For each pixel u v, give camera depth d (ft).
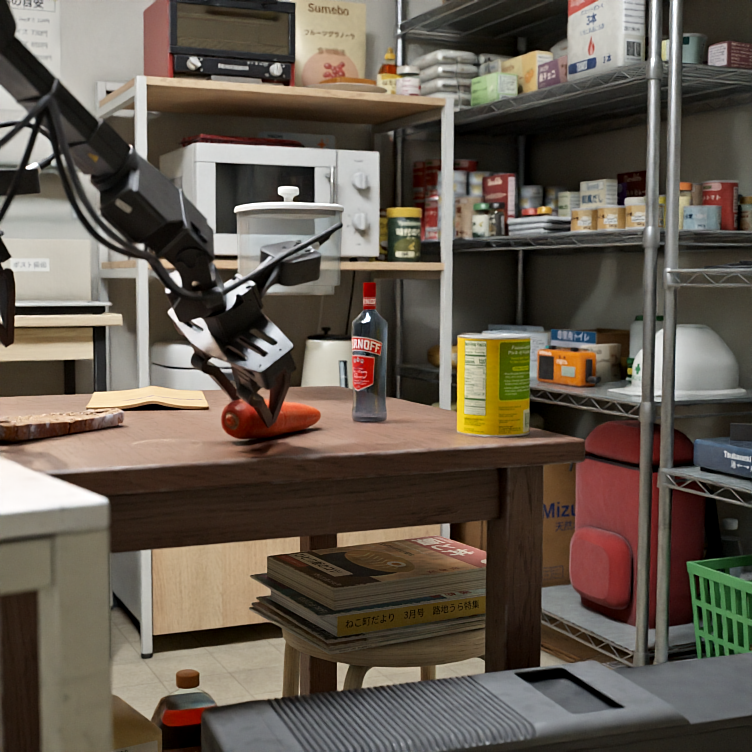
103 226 3.084
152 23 9.345
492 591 4.085
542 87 9.040
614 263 10.333
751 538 8.862
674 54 7.297
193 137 9.270
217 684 8.342
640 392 8.208
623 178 9.783
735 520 8.684
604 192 9.426
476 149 11.399
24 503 2.195
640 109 9.596
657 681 3.787
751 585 7.003
